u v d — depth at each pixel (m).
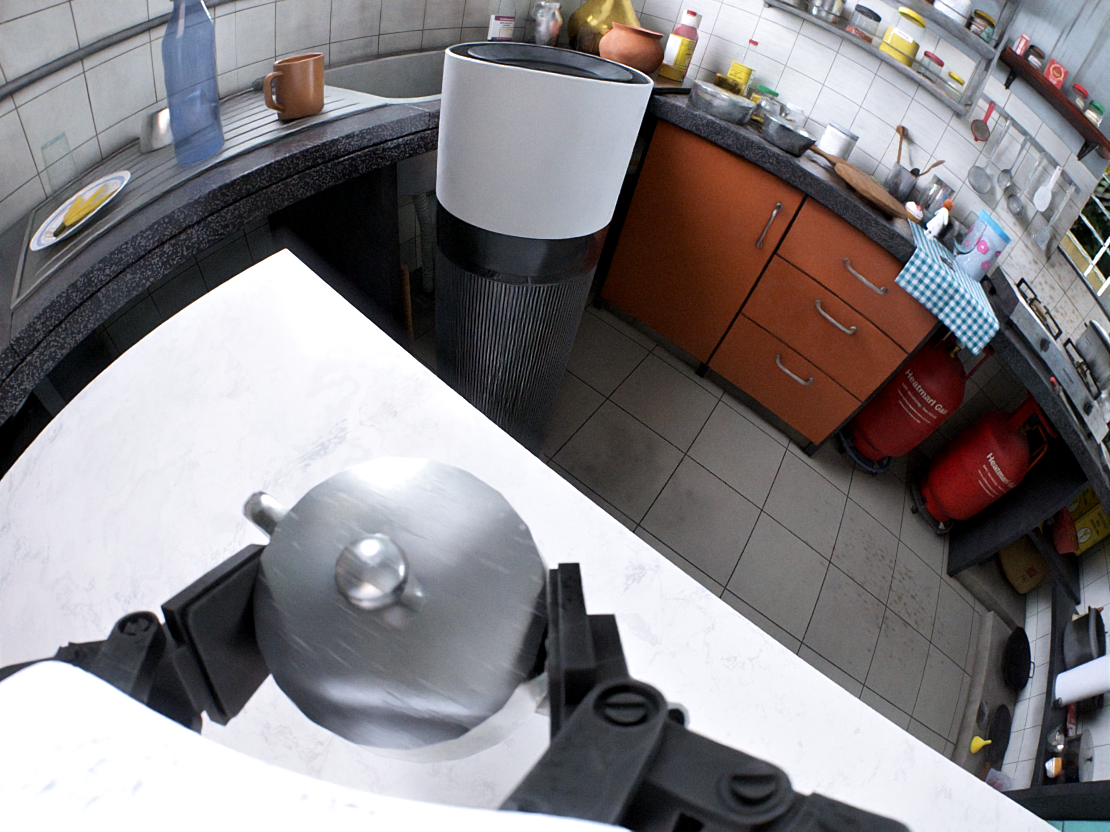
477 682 0.078
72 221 0.259
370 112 0.502
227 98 0.546
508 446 0.266
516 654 0.083
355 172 0.494
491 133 0.374
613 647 0.075
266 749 0.139
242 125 0.450
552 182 0.416
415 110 0.520
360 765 0.149
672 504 1.203
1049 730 0.439
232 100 0.547
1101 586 0.652
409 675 0.076
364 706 0.071
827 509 1.298
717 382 1.514
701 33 1.132
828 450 1.455
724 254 1.163
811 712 0.196
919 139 0.912
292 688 0.071
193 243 0.355
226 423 0.232
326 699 0.071
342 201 0.663
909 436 1.189
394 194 0.606
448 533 0.096
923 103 0.813
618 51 0.950
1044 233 0.711
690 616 0.224
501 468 0.256
